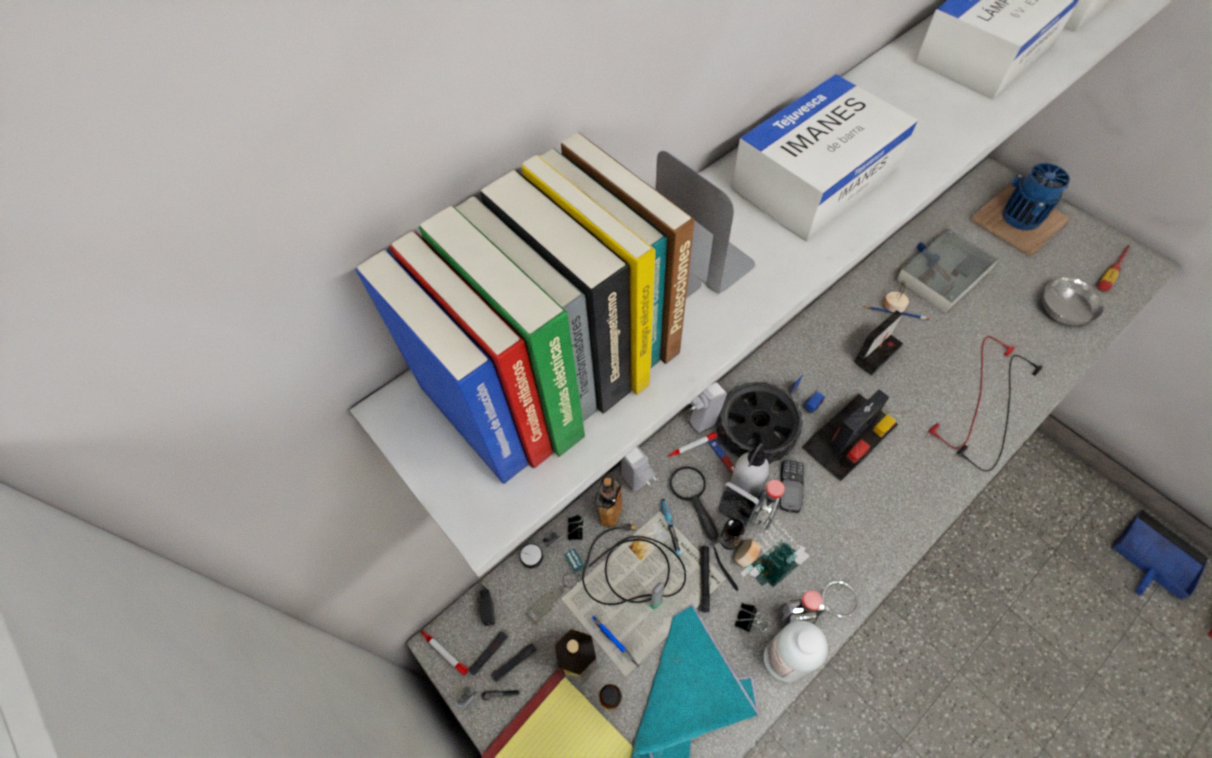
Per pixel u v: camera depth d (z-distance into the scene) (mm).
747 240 909
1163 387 2133
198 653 653
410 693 1384
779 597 1438
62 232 461
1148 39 1631
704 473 1590
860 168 862
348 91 536
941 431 1631
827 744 2084
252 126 503
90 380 546
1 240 440
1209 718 2093
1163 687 2142
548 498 725
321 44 498
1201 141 1671
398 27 530
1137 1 1172
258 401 687
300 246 600
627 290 619
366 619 1210
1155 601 2278
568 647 1212
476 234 603
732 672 1360
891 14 1075
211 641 698
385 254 620
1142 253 1902
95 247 482
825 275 874
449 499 727
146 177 475
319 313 666
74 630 498
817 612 1352
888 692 2155
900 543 1491
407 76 563
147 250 509
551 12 621
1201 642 2207
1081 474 2521
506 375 571
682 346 822
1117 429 2356
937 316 1808
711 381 811
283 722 719
